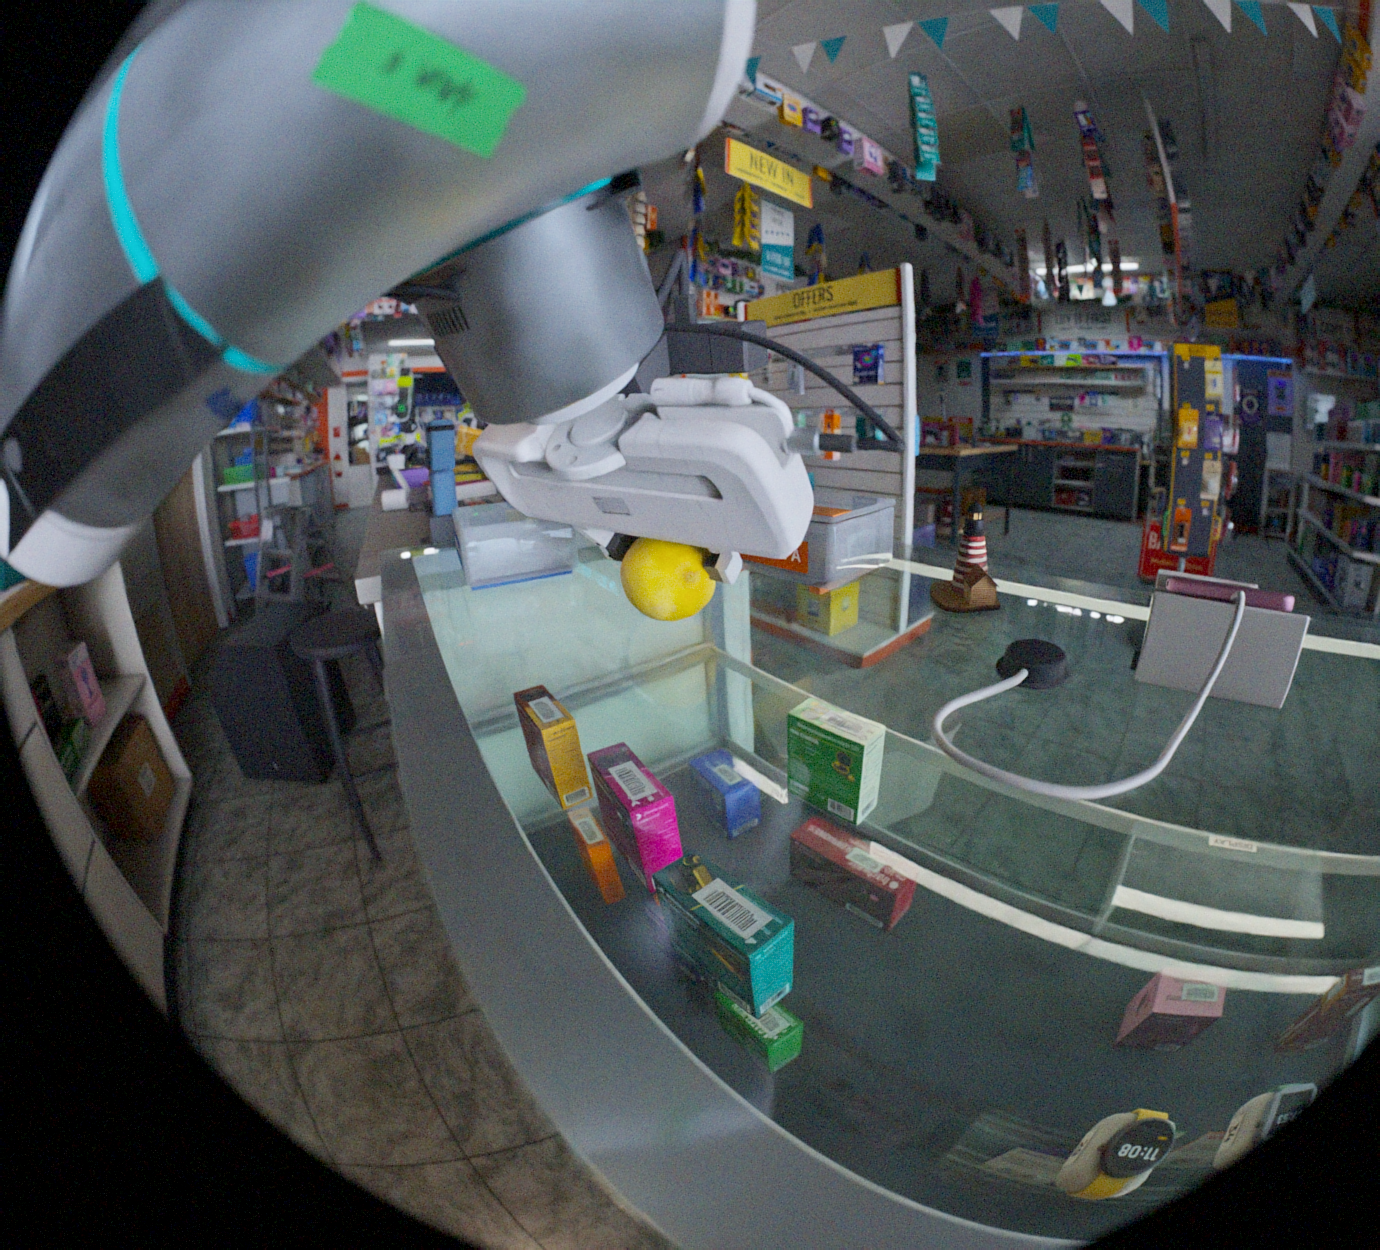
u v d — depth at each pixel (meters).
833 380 0.196
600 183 0.147
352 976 0.404
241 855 0.513
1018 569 0.432
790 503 0.220
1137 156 2.075
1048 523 5.097
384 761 1.192
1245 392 3.980
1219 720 1.291
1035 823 1.079
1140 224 3.029
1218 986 0.158
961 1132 0.146
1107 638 2.183
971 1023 0.281
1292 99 0.859
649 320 0.189
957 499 3.640
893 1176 0.107
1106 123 1.847
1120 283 3.222
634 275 0.176
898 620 2.267
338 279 0.058
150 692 0.501
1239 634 0.159
